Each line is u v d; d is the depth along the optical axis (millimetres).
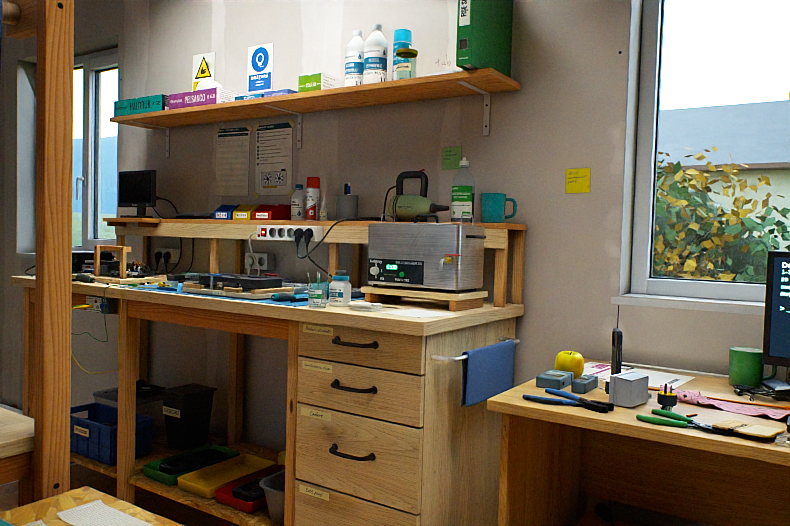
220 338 2958
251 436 2860
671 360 1900
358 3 2498
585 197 2030
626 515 1978
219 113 2713
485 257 2222
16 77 3901
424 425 1677
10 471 754
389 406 1711
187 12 3043
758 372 1637
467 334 1856
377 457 1736
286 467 1936
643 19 2045
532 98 2120
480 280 1983
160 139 3168
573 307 2057
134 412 2403
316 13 2614
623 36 1958
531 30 2117
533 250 2127
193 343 3061
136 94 3266
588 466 1936
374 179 2472
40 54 745
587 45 2018
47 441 762
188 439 2714
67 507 715
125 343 2362
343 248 2559
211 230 2724
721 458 1739
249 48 2821
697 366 1862
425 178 2231
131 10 3276
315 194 2485
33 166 3998
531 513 1624
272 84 2753
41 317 754
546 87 2093
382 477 1728
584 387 1535
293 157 2695
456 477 1840
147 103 2857
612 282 1989
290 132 2700
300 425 1885
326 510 1836
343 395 1795
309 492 1870
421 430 1669
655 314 1922
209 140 2975
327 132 2594
